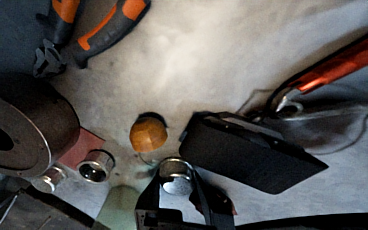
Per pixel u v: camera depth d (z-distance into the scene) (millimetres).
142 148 155
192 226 135
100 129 226
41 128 165
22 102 159
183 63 152
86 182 313
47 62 173
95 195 331
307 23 124
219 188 234
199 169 223
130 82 176
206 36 137
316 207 209
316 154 172
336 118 151
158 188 216
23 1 158
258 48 135
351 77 136
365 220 1193
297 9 121
